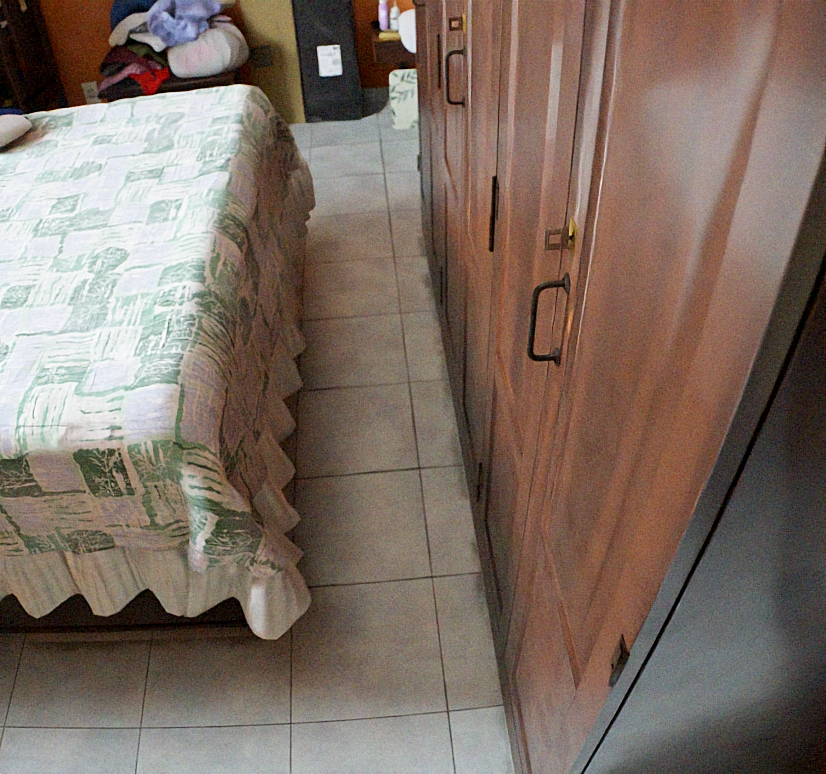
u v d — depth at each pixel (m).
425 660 1.476
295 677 1.456
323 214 2.766
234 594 1.303
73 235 1.438
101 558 1.197
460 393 1.783
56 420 1.039
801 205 0.285
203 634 1.531
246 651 1.501
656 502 0.499
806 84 0.266
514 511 1.146
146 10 2.994
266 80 3.238
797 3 0.261
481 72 1.059
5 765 1.302
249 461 1.268
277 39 3.103
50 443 1.035
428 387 2.061
